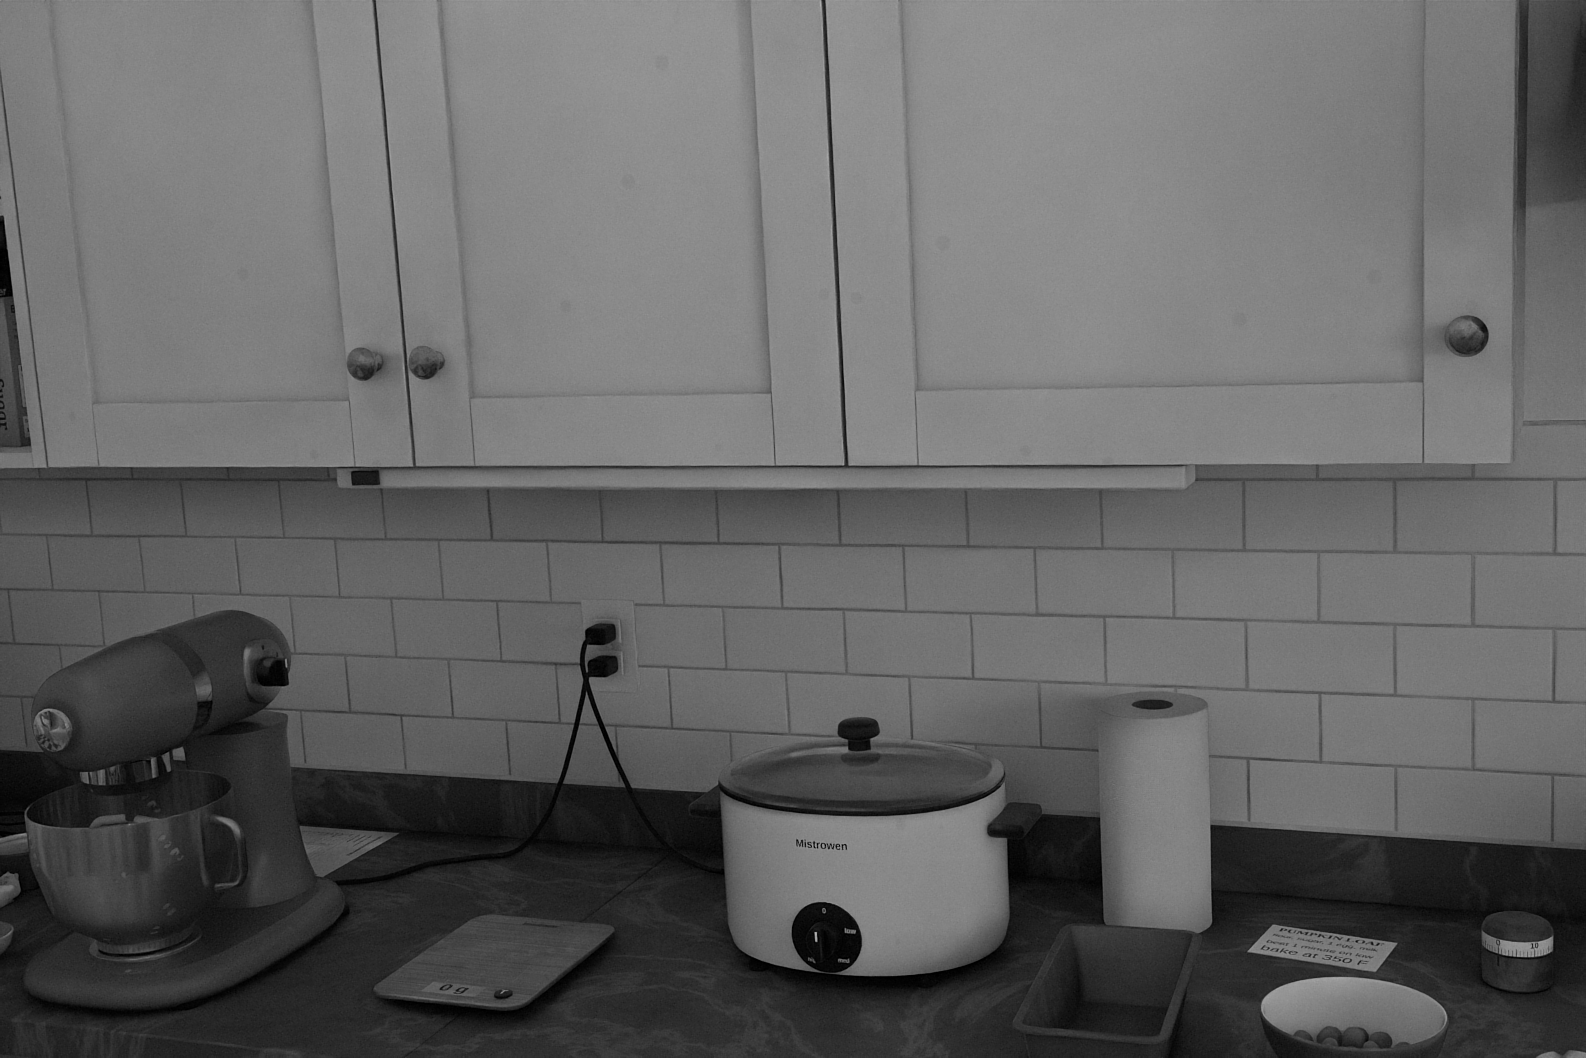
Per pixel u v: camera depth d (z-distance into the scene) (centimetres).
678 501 230.2
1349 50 165.6
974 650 220.1
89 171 213.8
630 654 235.4
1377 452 169.5
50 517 264.0
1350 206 167.6
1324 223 168.6
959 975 193.9
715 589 230.4
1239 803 212.2
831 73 181.2
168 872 195.5
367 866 236.9
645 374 194.0
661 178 189.9
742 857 196.0
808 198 184.0
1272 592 207.0
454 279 199.0
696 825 235.1
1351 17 165.1
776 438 189.3
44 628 267.6
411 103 197.4
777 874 192.8
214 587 256.3
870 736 197.8
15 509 265.9
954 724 222.4
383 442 205.3
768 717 230.7
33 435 221.6
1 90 215.2
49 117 213.5
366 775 251.2
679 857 228.7
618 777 239.4
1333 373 170.4
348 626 249.8
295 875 217.9
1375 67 165.1
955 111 178.4
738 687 231.5
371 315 203.2
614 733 238.5
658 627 233.9
